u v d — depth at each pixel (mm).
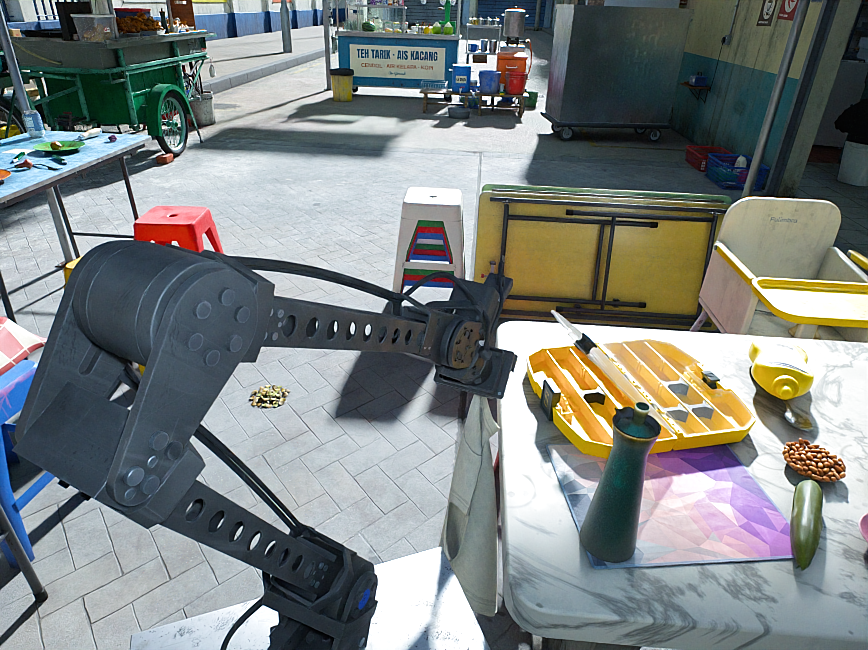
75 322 324
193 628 720
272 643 601
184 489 326
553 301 2823
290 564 496
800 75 4503
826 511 810
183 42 5721
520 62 8095
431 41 8694
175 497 321
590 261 2800
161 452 305
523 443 916
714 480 854
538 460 883
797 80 4701
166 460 310
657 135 6803
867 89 5793
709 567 723
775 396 1050
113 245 327
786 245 1779
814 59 4445
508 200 2725
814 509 768
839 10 4240
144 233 2606
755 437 947
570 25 6116
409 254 2775
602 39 6151
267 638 712
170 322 289
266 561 463
